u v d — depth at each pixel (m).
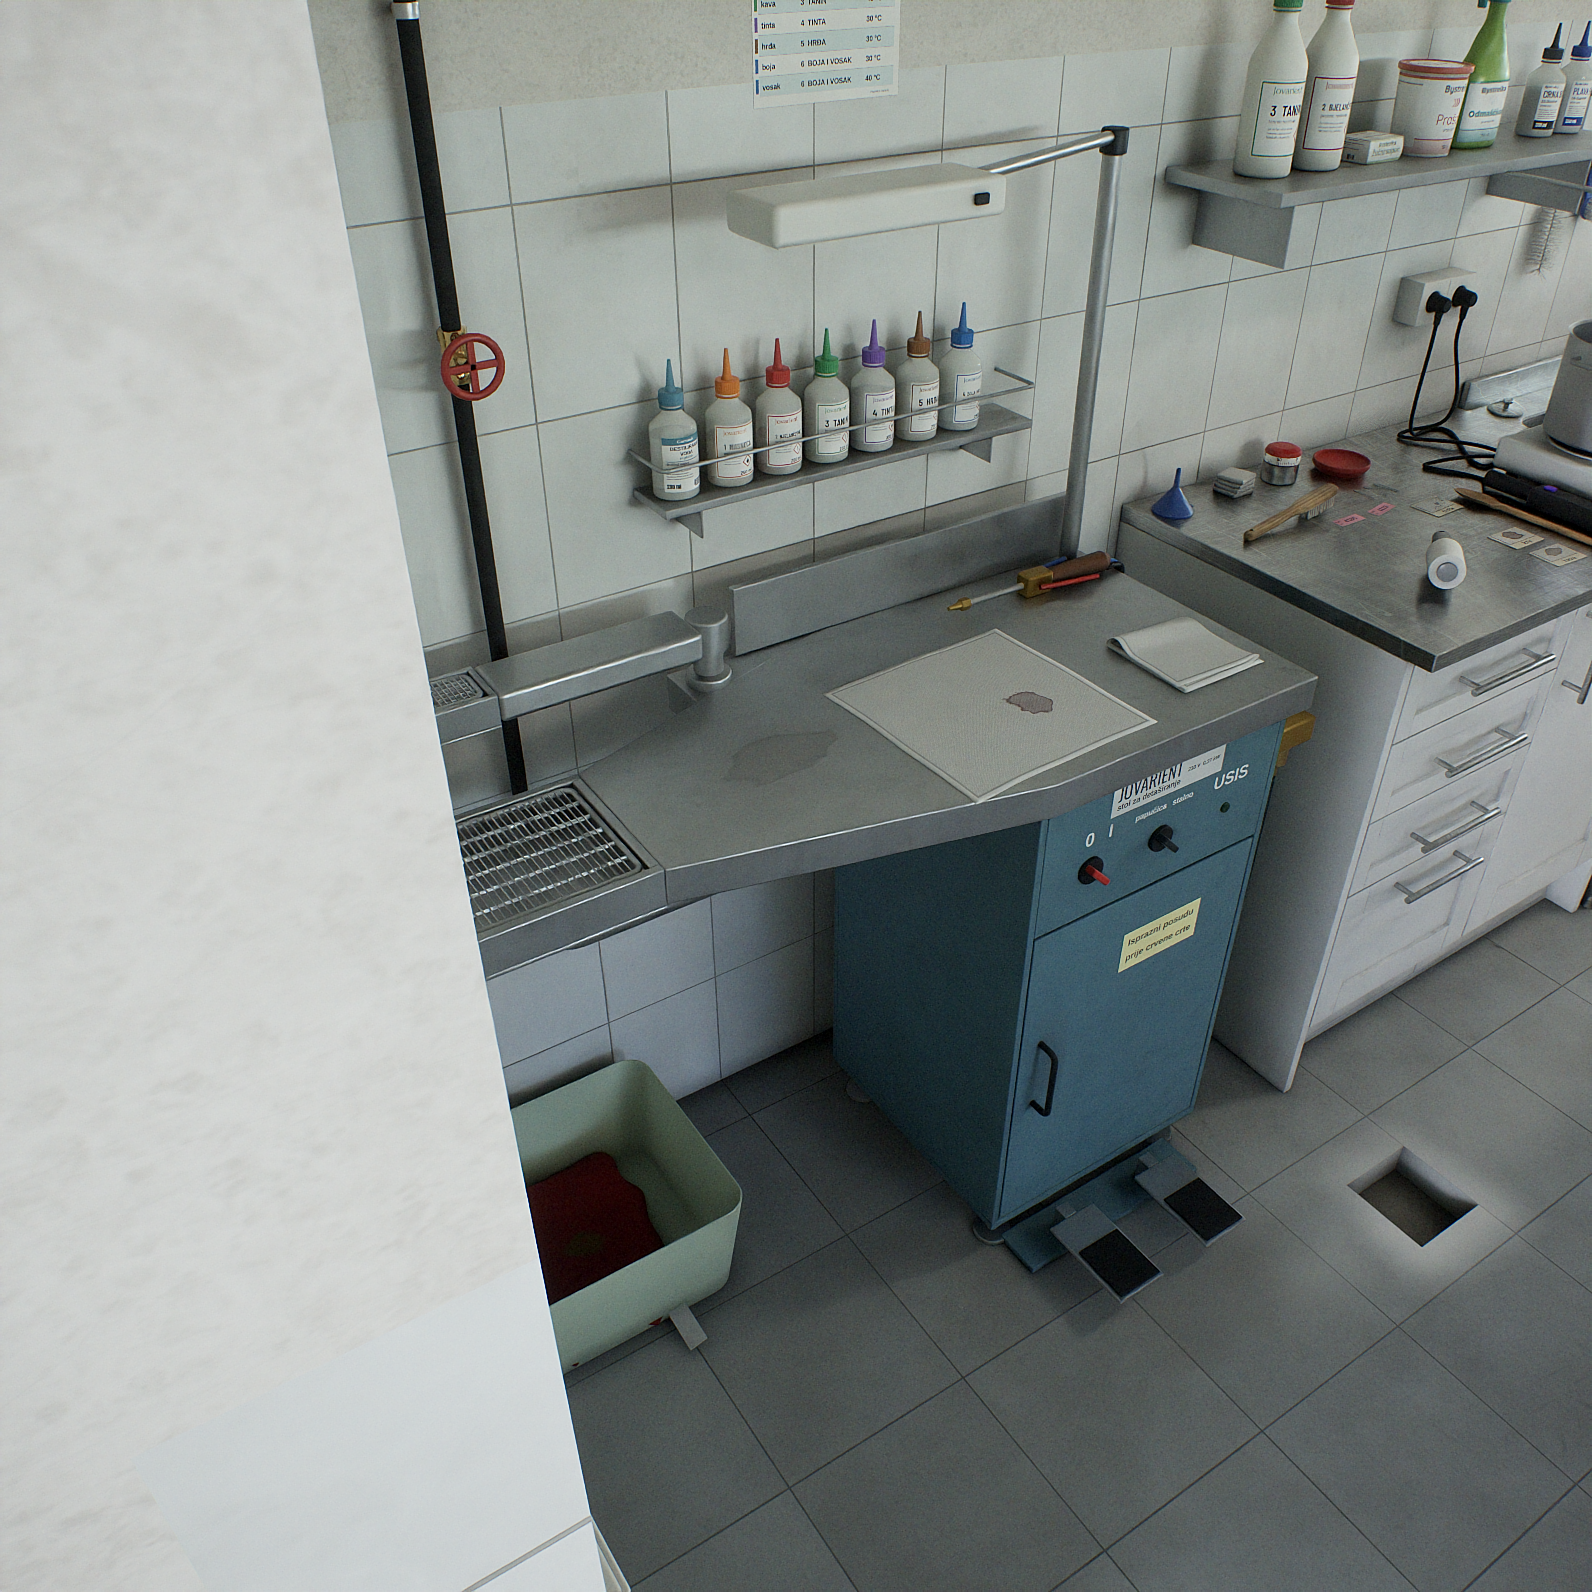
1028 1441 1.878
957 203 1.434
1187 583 2.208
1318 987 2.265
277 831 0.182
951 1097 2.056
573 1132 2.208
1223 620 2.167
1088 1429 1.892
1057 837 1.667
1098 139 1.673
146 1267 0.205
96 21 0.128
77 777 0.163
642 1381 1.955
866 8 1.596
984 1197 2.069
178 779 0.170
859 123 1.667
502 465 1.630
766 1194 2.230
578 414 1.652
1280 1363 1.972
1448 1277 2.088
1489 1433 1.877
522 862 1.544
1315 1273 2.098
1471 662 2.021
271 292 0.149
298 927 0.191
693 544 1.840
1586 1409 1.904
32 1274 0.194
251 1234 0.214
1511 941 2.734
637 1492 1.820
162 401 0.148
